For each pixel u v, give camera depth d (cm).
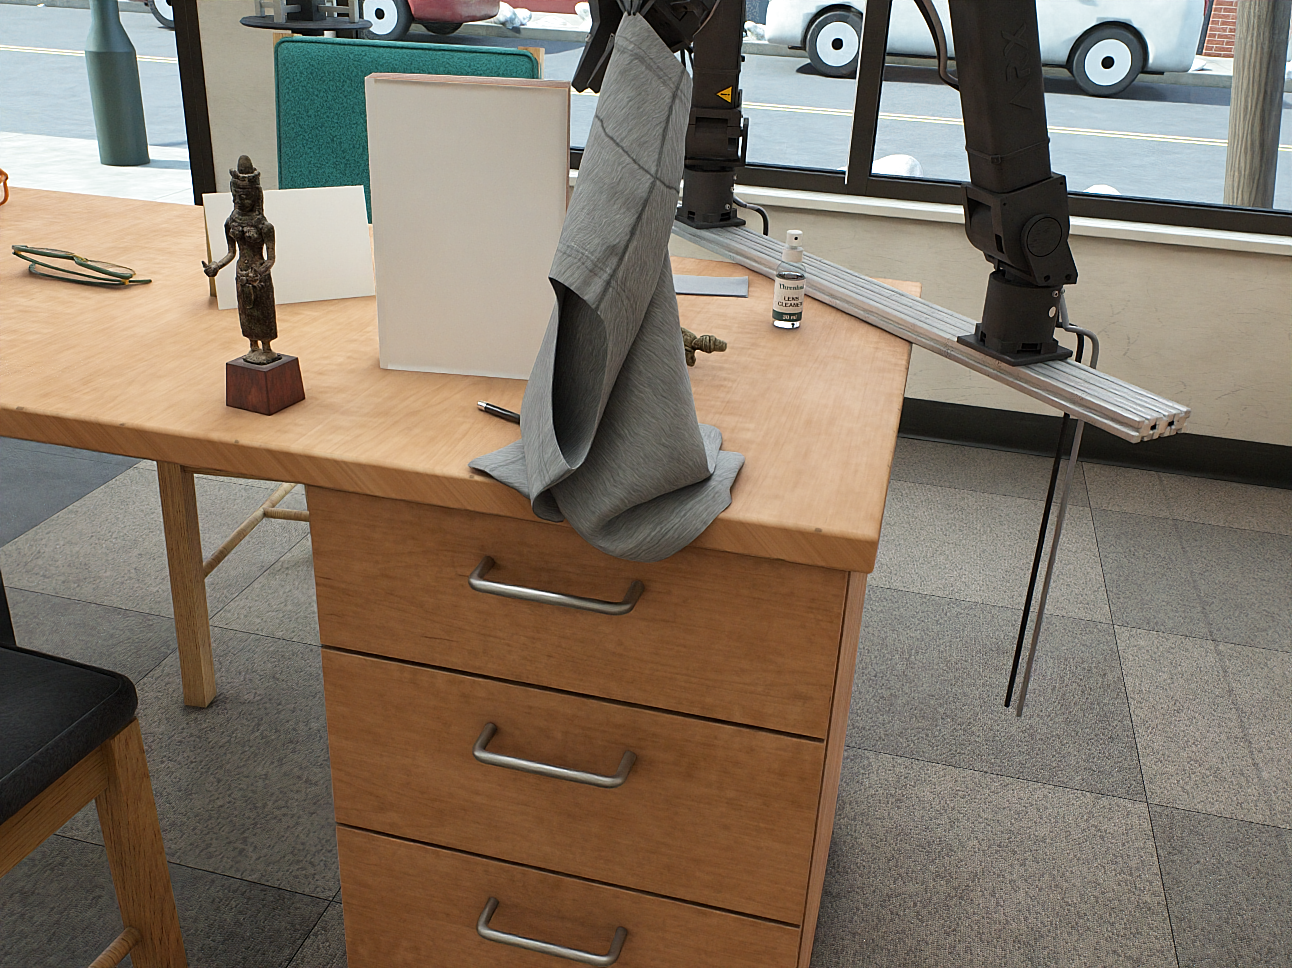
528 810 92.8
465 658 88.4
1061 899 149.7
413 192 91.4
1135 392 94.5
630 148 68.7
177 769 164.9
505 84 88.2
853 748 175.9
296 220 111.9
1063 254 95.6
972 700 188.4
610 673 85.6
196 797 159.8
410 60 181.9
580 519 74.8
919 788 168.2
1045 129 92.2
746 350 106.2
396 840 97.8
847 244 273.4
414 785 94.8
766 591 79.7
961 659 199.1
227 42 291.6
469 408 90.6
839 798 165.5
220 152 303.9
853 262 274.7
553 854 94.0
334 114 185.6
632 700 86.1
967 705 187.1
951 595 218.6
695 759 86.8
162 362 96.9
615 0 95.8
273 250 84.2
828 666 80.8
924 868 153.7
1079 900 149.6
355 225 114.4
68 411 86.7
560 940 97.6
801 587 78.9
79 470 250.6
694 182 139.7
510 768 86.6
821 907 146.7
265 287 85.3
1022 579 225.4
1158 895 151.0
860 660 197.5
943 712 185.2
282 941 138.1
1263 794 170.2
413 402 91.3
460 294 94.5
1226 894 151.7
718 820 88.5
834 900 147.9
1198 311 260.1
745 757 85.6
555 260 69.4
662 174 69.8
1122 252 259.2
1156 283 260.0
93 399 89.0
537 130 88.7
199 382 93.1
